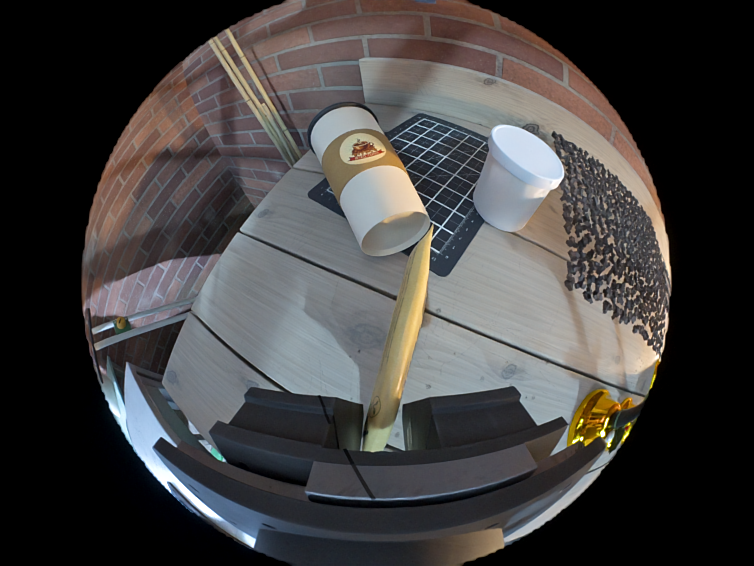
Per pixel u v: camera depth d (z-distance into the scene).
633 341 0.143
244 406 0.052
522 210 0.184
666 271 0.120
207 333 0.204
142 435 0.116
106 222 0.315
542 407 0.148
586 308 0.176
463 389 0.166
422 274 0.143
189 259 0.819
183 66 0.219
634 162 0.129
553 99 0.194
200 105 0.483
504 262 0.206
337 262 0.222
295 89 0.393
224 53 0.180
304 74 0.347
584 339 0.164
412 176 0.257
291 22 0.194
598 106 0.119
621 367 0.137
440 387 0.169
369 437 0.110
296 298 0.211
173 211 0.655
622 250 0.136
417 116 0.320
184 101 0.417
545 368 0.162
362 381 0.177
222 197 0.872
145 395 0.151
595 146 0.191
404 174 0.187
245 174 0.827
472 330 0.192
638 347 0.136
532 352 0.172
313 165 0.288
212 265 0.963
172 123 0.437
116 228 0.388
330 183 0.207
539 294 0.190
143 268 0.585
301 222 0.247
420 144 0.283
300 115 0.468
